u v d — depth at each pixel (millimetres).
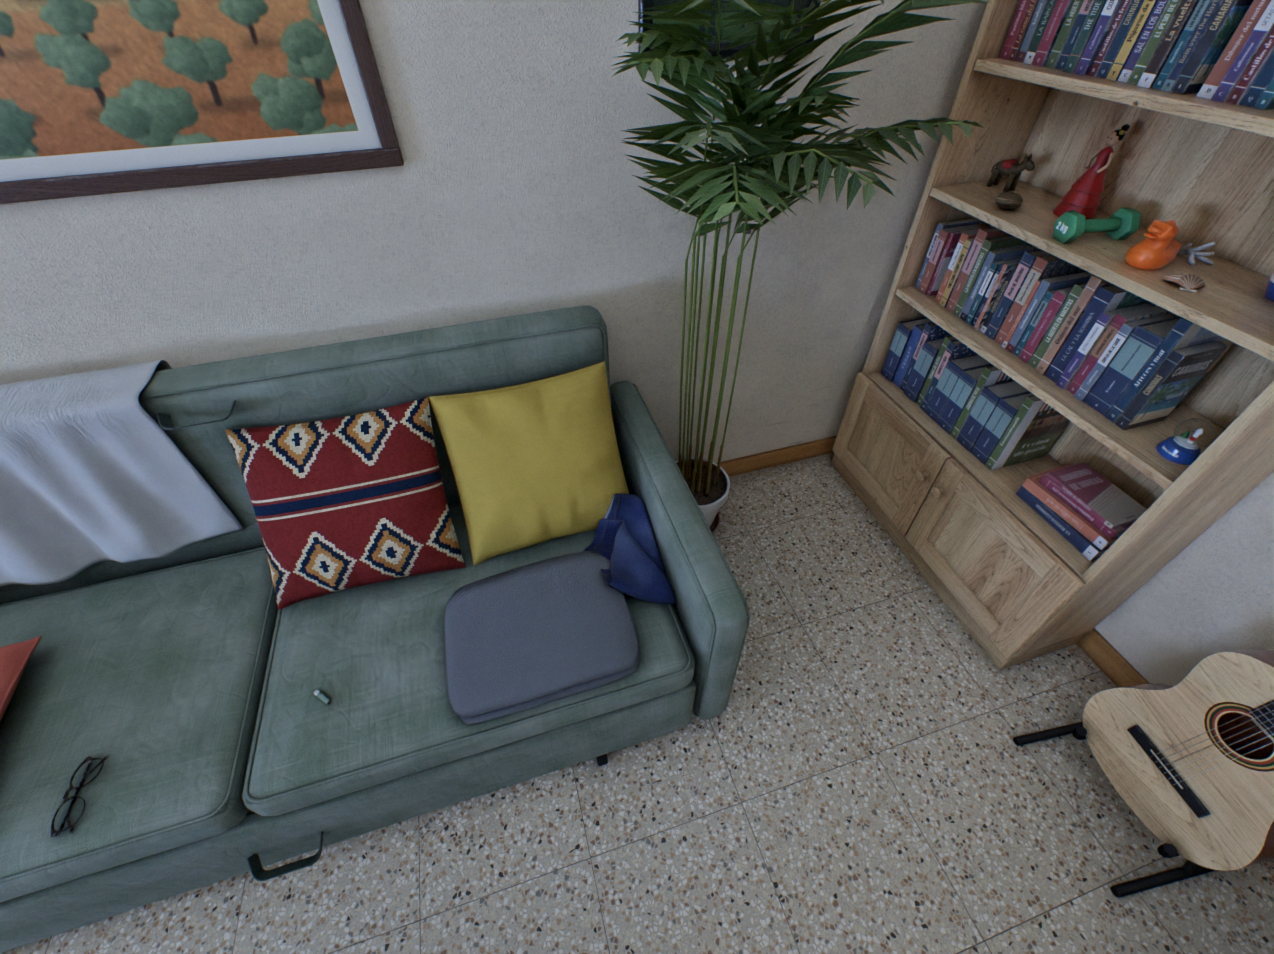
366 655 1218
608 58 1169
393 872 1296
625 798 1402
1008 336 1438
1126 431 1211
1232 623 1302
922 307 1633
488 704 1077
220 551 1477
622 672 1156
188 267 1200
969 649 1683
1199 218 1182
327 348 1276
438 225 1291
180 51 967
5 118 959
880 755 1469
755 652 1684
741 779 1431
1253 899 1241
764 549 1968
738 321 1738
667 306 1624
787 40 964
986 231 1450
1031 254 1336
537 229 1364
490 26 1077
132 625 1287
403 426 1285
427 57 1080
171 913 1246
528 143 1232
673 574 1308
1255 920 1215
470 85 1130
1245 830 1083
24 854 966
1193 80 982
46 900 1027
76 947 1205
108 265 1155
